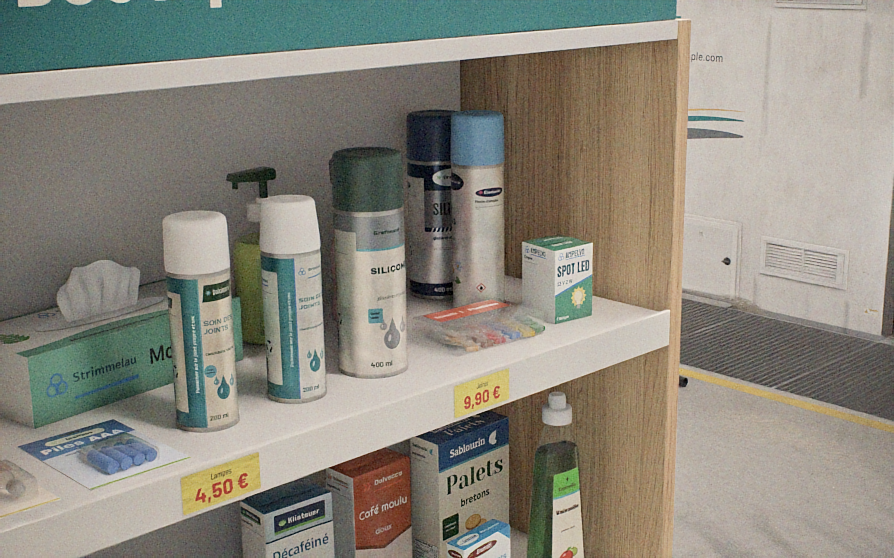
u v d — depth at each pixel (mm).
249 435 1024
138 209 1233
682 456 4643
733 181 6454
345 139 1396
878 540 3979
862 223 5986
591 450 1464
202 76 897
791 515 4158
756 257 6443
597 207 1387
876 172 5885
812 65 6012
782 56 6116
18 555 863
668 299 1342
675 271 1336
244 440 1014
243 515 1296
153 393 1123
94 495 916
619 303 1384
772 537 4007
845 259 6079
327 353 1227
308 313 1079
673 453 1396
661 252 1336
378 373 1154
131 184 1223
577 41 1166
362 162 1103
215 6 896
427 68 1460
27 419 1046
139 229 1238
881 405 5128
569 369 1242
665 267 1336
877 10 5728
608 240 1385
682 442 4772
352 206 1114
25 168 1145
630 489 1433
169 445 1006
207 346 1014
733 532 4044
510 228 1488
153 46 868
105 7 839
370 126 1417
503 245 1344
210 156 1279
